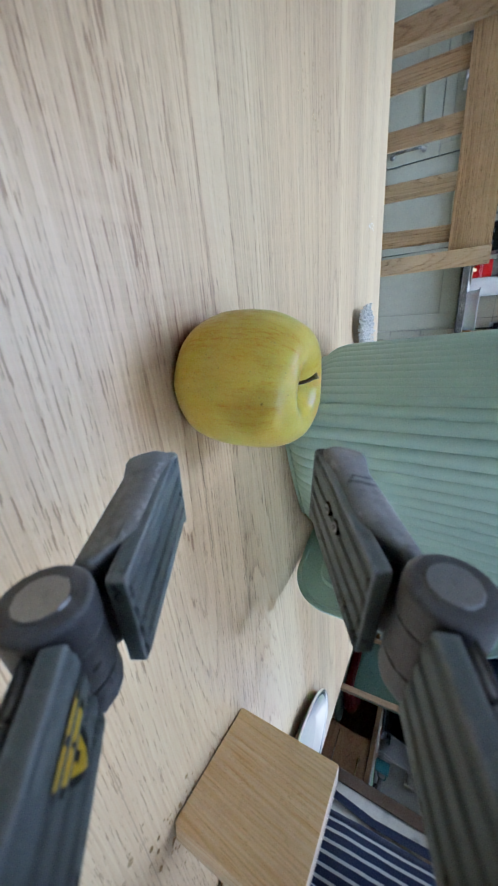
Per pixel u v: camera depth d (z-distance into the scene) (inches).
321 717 21.71
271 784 9.77
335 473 3.26
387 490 10.56
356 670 96.07
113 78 5.17
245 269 8.89
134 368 6.15
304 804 9.33
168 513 3.23
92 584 2.14
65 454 5.21
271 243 9.90
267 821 9.00
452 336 11.96
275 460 11.96
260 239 9.35
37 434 4.82
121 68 5.26
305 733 19.28
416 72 24.68
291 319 6.34
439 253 27.96
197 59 6.59
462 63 23.67
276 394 5.86
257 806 9.30
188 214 6.87
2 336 4.30
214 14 6.84
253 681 12.60
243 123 8.08
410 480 9.90
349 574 2.63
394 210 61.57
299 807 9.27
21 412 4.60
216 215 7.62
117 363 5.82
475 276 66.39
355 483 3.06
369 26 15.11
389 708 82.48
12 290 4.34
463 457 8.84
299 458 11.96
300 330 6.18
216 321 6.50
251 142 8.45
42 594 2.05
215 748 10.62
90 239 5.15
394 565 2.46
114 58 5.15
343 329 17.26
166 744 8.37
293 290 11.57
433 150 55.84
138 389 6.29
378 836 35.48
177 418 7.30
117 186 5.44
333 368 12.46
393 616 2.31
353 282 17.81
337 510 2.91
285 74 9.46
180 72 6.27
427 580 2.09
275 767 10.17
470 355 10.54
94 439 5.61
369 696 85.52
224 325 6.28
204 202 7.23
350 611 2.64
